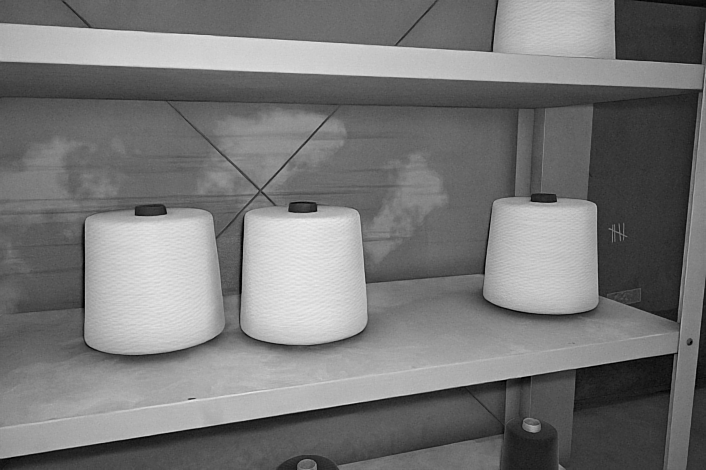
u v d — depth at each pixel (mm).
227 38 495
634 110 1396
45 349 668
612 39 742
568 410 1202
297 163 930
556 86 640
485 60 580
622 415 1454
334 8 911
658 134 1432
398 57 549
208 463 959
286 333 653
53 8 785
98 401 532
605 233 1425
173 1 833
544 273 768
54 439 499
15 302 825
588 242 776
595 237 792
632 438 1340
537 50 727
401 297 893
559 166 1099
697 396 1563
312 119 927
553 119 1078
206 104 870
